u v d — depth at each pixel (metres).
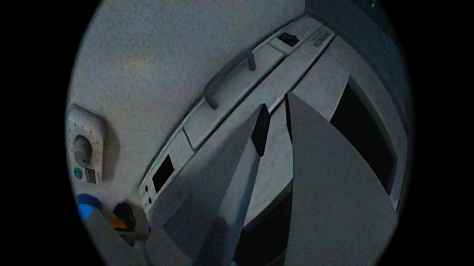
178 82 0.112
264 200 0.087
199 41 0.099
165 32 0.068
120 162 0.091
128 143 0.094
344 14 0.615
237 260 0.161
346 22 0.565
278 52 0.129
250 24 0.123
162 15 0.055
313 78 0.107
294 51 0.124
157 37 0.065
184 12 0.068
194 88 0.134
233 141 0.052
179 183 0.111
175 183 0.112
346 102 0.174
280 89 0.113
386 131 0.058
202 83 0.138
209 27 0.095
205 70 0.129
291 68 0.117
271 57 0.128
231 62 0.103
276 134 0.101
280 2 0.117
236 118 0.115
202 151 0.114
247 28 0.125
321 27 0.130
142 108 0.093
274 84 0.116
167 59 0.087
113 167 0.082
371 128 0.124
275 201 0.322
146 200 0.116
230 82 0.131
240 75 0.131
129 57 0.054
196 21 0.082
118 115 0.069
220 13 0.091
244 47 0.145
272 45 0.137
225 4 0.086
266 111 0.070
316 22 0.136
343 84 0.094
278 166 0.093
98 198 0.055
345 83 0.094
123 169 0.099
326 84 0.101
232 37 0.122
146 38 0.058
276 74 0.119
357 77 0.090
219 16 0.093
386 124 0.057
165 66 0.090
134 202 0.147
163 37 0.070
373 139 0.125
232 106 0.123
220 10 0.088
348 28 0.535
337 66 0.102
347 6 0.685
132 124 0.090
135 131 0.097
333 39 0.128
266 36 0.155
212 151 0.112
